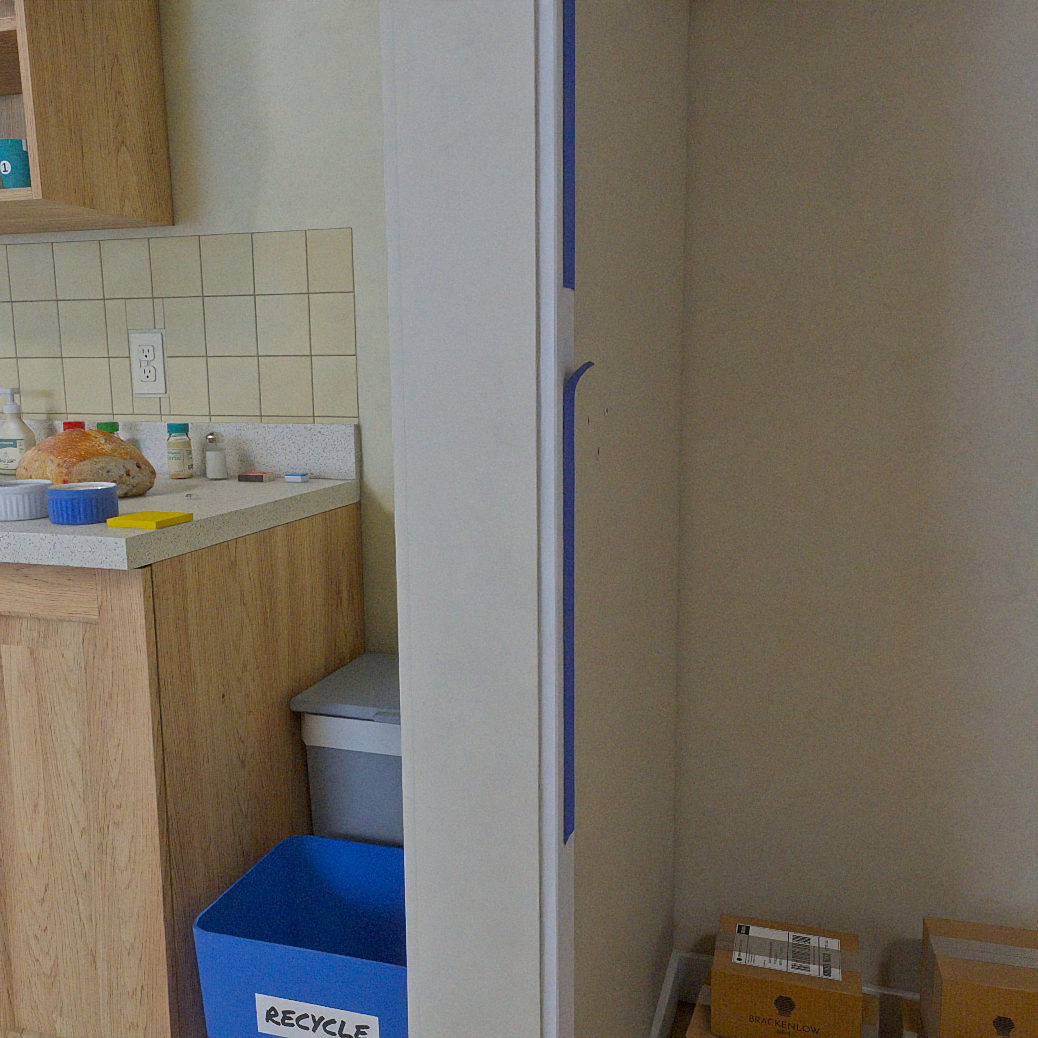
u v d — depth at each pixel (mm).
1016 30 1376
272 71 1723
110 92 1659
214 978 1275
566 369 844
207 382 1857
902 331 1477
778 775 1638
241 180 1774
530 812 877
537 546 838
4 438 1882
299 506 1589
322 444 1782
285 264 1769
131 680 1264
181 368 1869
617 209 1081
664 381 1425
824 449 1537
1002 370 1444
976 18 1389
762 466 1569
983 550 1489
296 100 1718
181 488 1674
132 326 1888
